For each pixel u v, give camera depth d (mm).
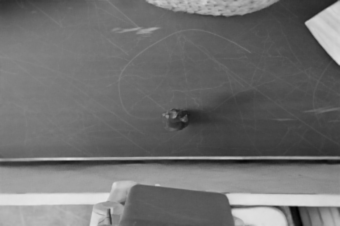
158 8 494
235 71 494
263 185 433
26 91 520
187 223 148
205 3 404
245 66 493
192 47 495
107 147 519
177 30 495
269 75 492
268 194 407
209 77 498
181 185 439
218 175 473
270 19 484
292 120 495
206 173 483
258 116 498
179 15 492
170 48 498
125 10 497
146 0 450
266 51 489
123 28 500
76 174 495
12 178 488
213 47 493
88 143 521
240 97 497
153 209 155
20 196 429
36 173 506
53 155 526
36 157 529
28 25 510
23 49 514
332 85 487
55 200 426
